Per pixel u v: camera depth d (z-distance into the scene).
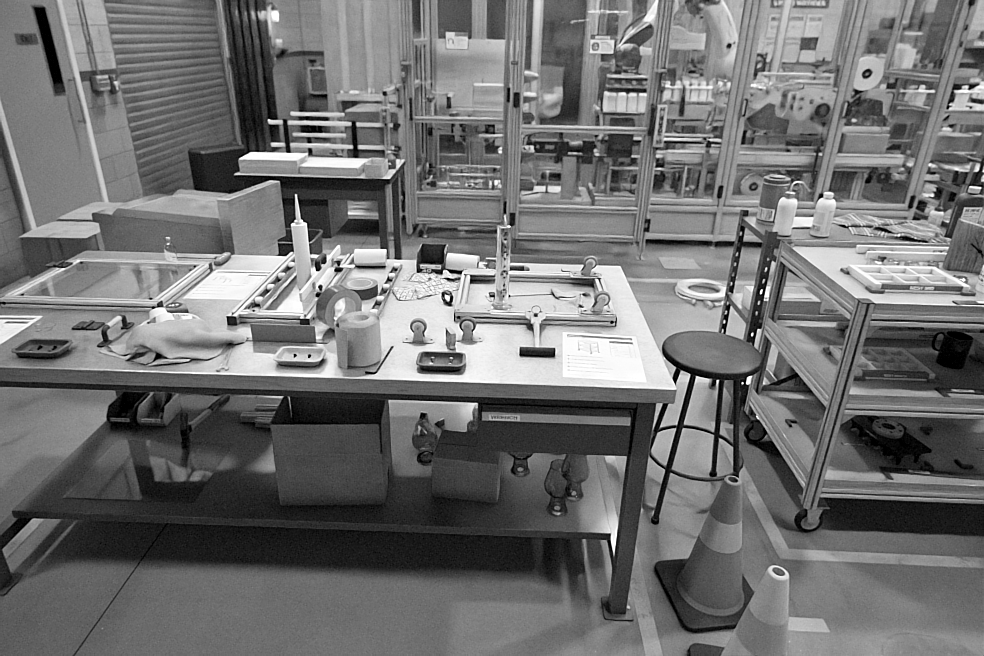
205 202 3.117
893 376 2.252
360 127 5.309
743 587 2.125
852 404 2.129
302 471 2.094
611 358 1.799
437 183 6.023
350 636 1.951
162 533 2.332
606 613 2.037
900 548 2.331
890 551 2.316
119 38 5.771
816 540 2.358
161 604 2.049
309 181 3.731
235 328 1.935
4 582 2.096
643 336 1.934
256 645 1.919
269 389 1.698
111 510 2.116
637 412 1.731
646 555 2.273
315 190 3.797
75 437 2.862
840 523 2.443
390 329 1.948
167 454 2.394
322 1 7.863
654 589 2.136
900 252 2.424
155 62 6.354
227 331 1.902
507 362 1.767
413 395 1.741
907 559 2.282
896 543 2.353
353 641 1.936
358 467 2.094
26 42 4.531
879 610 2.078
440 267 2.377
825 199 2.654
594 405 1.732
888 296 2.101
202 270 2.311
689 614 2.023
